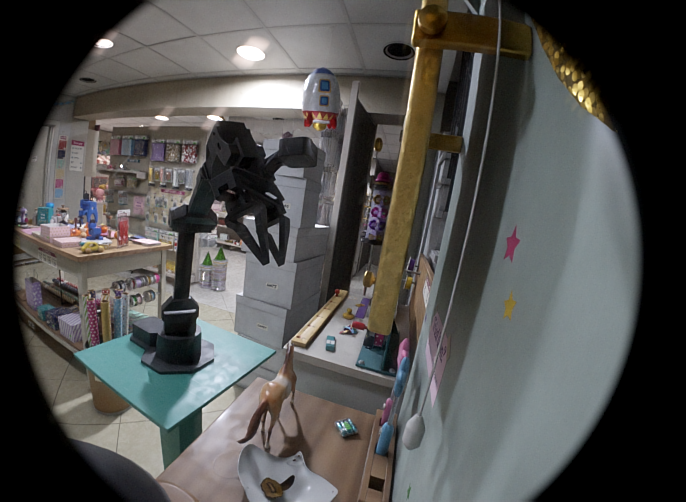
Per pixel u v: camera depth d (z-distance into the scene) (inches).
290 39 72.23
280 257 16.05
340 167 80.24
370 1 52.34
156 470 45.52
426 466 10.98
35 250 61.04
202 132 135.63
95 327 51.51
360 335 39.29
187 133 138.31
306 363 32.71
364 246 257.87
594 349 3.41
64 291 83.68
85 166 153.31
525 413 4.88
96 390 53.27
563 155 5.28
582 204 4.40
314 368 32.50
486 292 9.07
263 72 95.98
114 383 24.17
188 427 32.03
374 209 115.91
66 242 56.47
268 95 98.47
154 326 32.45
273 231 65.93
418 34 8.15
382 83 87.01
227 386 27.59
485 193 11.52
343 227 91.58
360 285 204.15
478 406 7.39
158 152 141.75
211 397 25.54
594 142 4.08
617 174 3.38
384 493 16.65
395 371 30.58
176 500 13.74
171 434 31.38
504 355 6.58
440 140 20.88
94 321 51.13
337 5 55.31
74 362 68.28
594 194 4.04
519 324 6.15
